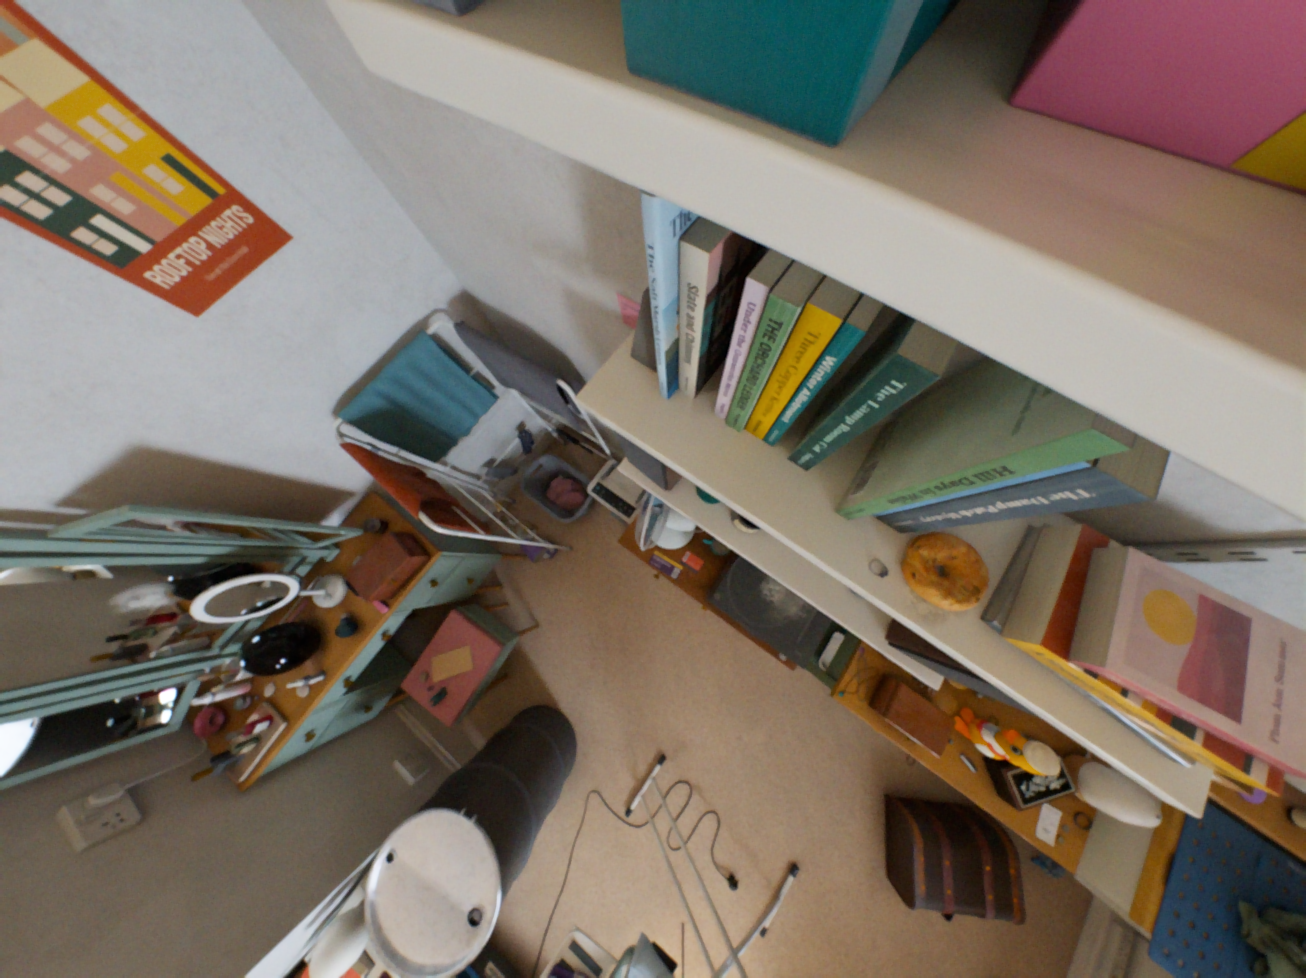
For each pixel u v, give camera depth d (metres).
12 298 0.451
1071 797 0.818
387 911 0.862
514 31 0.089
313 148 0.609
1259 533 0.253
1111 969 1.196
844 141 0.070
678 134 0.080
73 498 0.601
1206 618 0.243
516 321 0.988
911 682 0.907
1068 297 0.062
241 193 0.569
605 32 0.087
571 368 1.056
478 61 0.095
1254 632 0.239
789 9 0.056
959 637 0.319
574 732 1.580
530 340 1.067
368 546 1.096
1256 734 0.222
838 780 1.488
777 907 1.316
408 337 0.969
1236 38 0.053
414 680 1.251
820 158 0.069
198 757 0.935
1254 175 0.063
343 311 0.800
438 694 1.211
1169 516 0.288
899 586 0.334
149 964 0.630
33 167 0.414
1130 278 0.058
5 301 0.448
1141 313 0.057
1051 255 0.060
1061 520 0.344
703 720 1.578
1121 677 0.236
